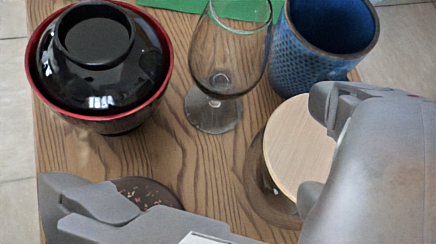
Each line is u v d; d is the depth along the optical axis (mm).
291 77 349
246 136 381
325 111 172
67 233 81
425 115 85
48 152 341
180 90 390
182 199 343
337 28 373
